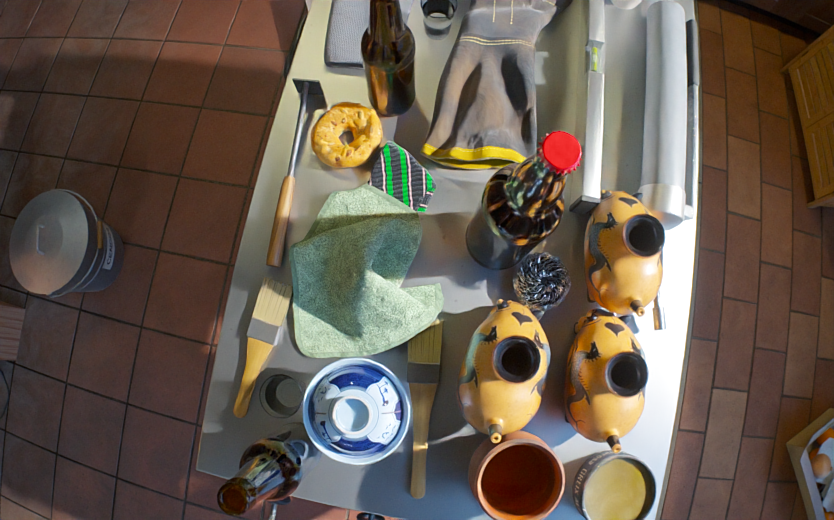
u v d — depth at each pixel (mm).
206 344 1468
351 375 514
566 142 326
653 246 496
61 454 1388
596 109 591
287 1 1679
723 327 1495
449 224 614
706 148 1604
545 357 511
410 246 588
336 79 647
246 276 599
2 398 1411
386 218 563
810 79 1502
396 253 591
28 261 1218
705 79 1653
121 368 1445
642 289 517
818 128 1485
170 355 1456
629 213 532
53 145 1576
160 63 1633
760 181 1591
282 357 583
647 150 597
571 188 622
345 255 552
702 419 1442
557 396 579
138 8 1679
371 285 530
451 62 616
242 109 1601
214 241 1521
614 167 631
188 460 1401
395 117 638
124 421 1418
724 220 1558
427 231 612
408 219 605
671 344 591
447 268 605
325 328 586
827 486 1325
